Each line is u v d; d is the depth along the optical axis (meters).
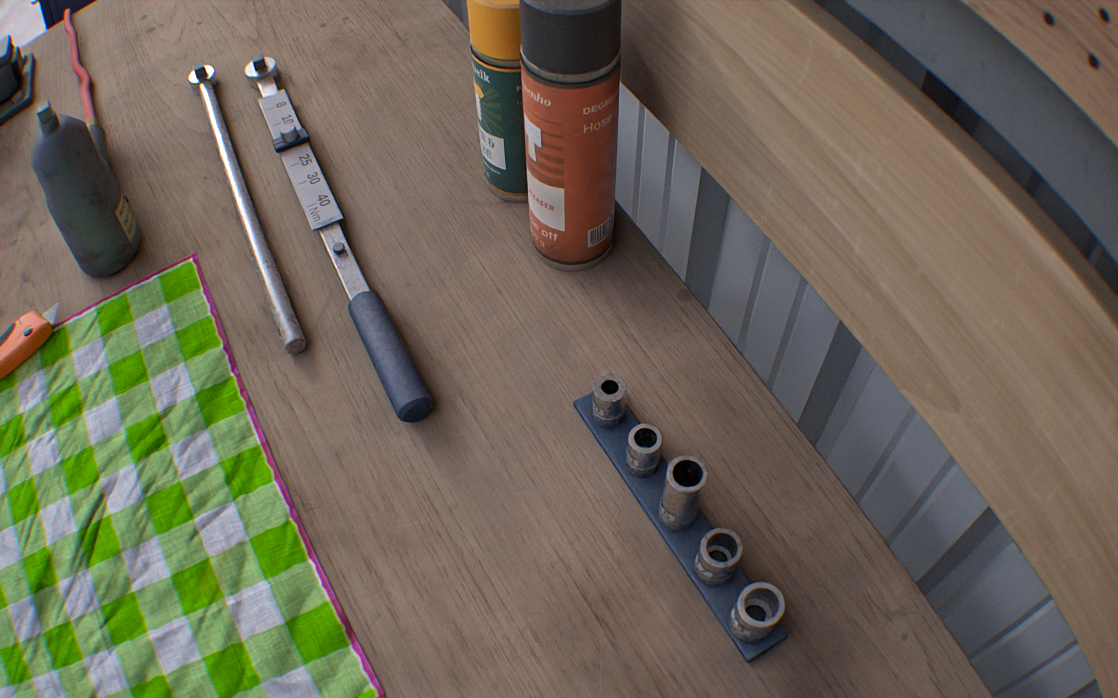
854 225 0.469
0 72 0.813
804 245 0.524
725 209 0.810
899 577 0.551
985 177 0.360
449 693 0.514
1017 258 0.360
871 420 0.685
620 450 0.604
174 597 0.542
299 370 0.649
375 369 0.633
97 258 0.678
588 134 0.582
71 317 0.678
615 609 0.546
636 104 0.821
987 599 0.613
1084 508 0.368
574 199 0.631
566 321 0.672
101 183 0.640
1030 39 0.280
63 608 0.529
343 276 0.685
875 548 0.564
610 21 0.516
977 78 0.348
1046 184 0.414
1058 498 0.387
